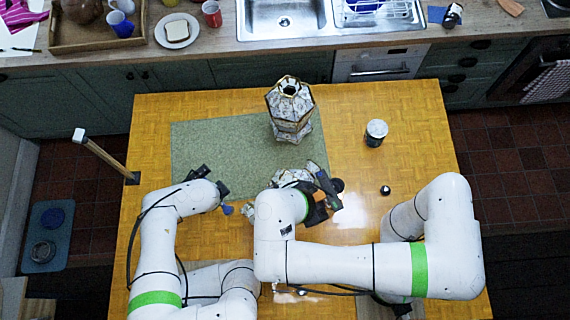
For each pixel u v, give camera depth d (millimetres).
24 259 2209
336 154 1632
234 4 1738
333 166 1612
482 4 1715
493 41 1784
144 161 1634
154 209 1073
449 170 1597
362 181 1584
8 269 2133
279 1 1952
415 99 1728
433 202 899
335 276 872
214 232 1514
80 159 2447
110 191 2362
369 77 1959
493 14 1693
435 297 833
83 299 2056
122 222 1535
